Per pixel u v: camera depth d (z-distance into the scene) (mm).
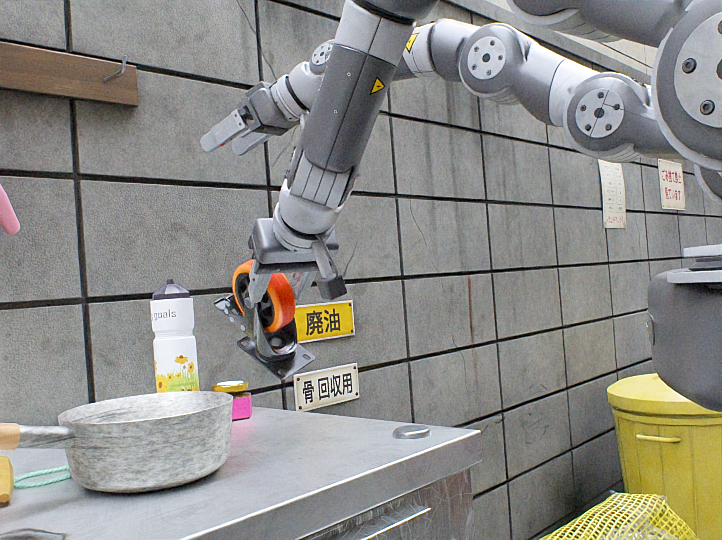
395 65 668
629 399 2123
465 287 1896
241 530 604
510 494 1995
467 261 1911
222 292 1328
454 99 1917
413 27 650
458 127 1941
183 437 696
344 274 1557
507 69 837
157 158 1230
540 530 2105
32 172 1080
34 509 671
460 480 859
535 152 2232
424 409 1733
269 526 627
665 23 394
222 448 743
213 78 1332
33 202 1066
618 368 2590
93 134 1145
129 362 1166
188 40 1294
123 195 1178
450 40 888
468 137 1955
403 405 1675
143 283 1195
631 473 2179
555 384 2229
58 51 1121
